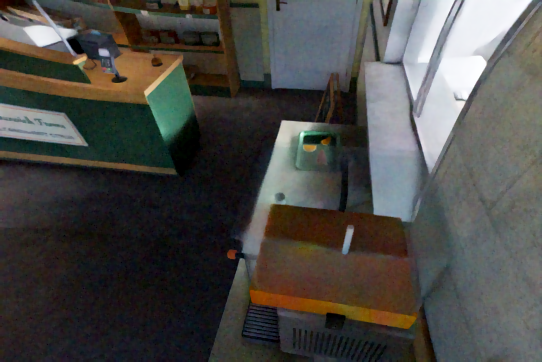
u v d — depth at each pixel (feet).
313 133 5.324
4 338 6.123
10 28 7.213
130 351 5.664
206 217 7.896
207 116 11.563
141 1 11.449
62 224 7.888
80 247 7.348
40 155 9.081
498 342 1.797
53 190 8.805
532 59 1.786
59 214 8.138
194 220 7.835
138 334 5.853
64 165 9.577
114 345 5.758
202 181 8.910
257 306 3.129
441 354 2.418
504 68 1.978
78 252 7.249
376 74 6.066
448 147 2.574
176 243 7.329
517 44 1.932
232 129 10.876
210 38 11.337
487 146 1.993
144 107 7.155
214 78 12.772
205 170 9.269
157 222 7.825
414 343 2.799
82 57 6.734
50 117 7.913
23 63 6.994
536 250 1.547
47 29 7.522
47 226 7.864
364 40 11.071
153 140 7.894
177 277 6.672
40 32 7.394
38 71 7.051
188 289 6.460
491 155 1.937
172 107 8.094
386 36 6.491
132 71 7.507
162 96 7.571
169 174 9.038
